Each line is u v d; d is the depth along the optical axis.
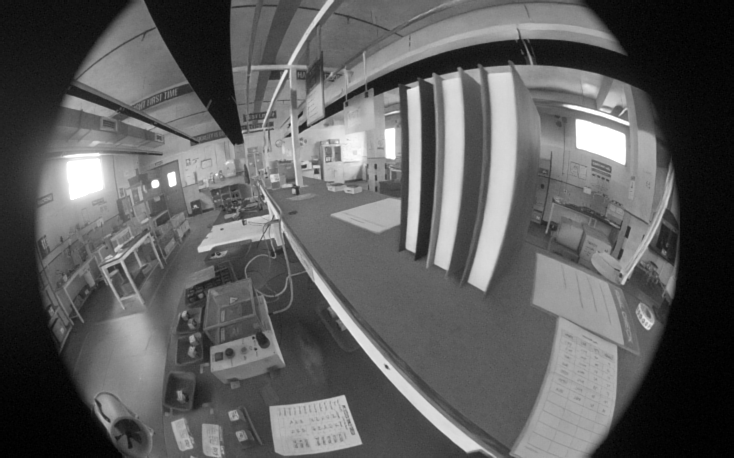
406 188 0.323
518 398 0.082
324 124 6.842
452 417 0.092
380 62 1.594
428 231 0.329
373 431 0.268
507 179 0.170
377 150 4.497
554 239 1.591
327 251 0.385
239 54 1.706
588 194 1.821
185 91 1.774
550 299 0.179
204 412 0.226
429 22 1.327
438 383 0.129
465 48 0.385
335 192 0.954
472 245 0.224
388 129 7.211
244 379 0.373
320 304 0.667
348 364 0.460
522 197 0.193
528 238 2.581
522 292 0.214
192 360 0.357
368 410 0.324
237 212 1.938
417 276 0.292
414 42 1.144
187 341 0.435
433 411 0.118
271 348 0.425
